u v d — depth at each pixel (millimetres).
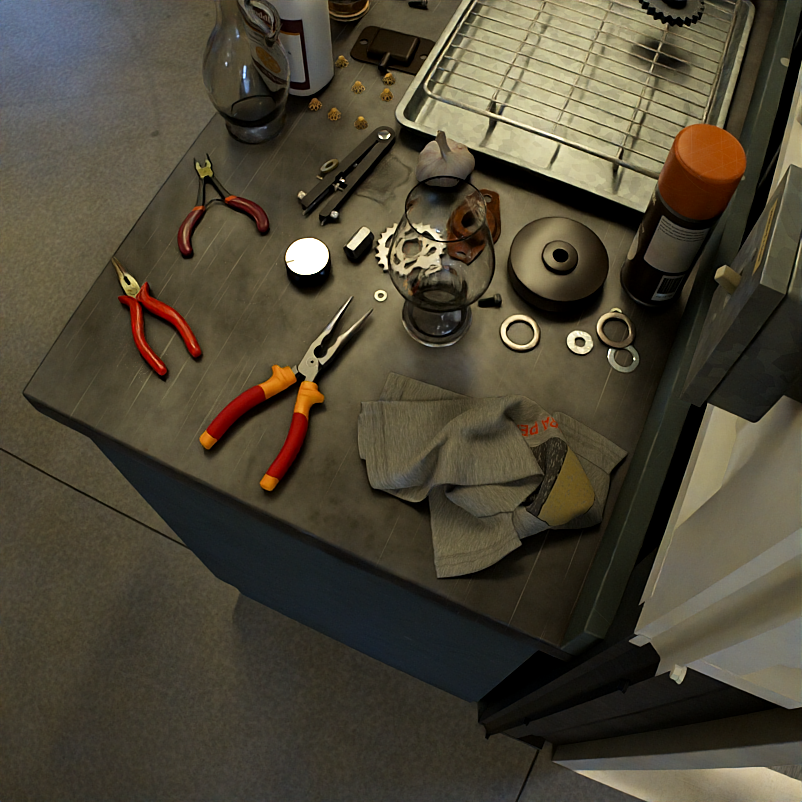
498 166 897
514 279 837
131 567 1633
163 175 2000
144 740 1505
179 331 808
